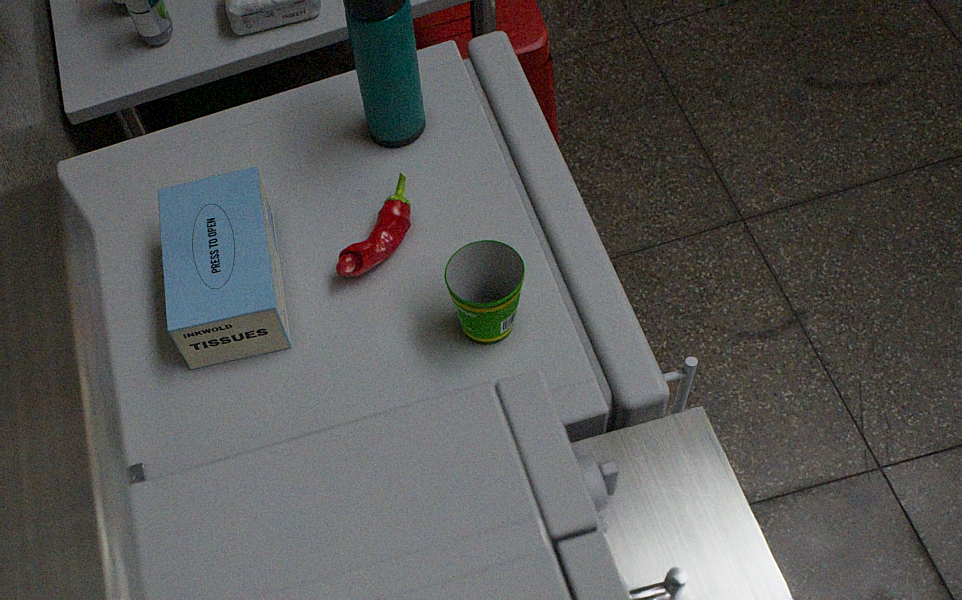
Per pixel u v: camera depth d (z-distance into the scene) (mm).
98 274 402
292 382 1006
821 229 1960
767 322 1892
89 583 307
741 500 819
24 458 331
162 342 1057
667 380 991
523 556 548
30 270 368
